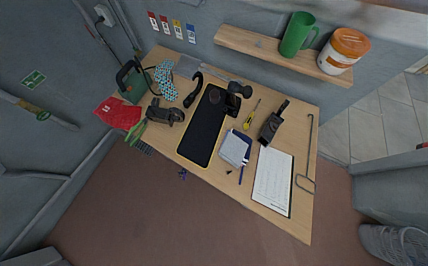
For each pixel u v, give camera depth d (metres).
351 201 1.200
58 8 0.815
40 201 1.037
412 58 0.348
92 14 0.912
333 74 0.382
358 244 1.073
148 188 1.293
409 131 1.462
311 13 0.377
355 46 0.326
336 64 0.356
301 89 0.569
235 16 0.481
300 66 0.406
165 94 0.621
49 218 1.133
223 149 0.481
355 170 1.236
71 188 1.226
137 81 0.576
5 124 0.766
